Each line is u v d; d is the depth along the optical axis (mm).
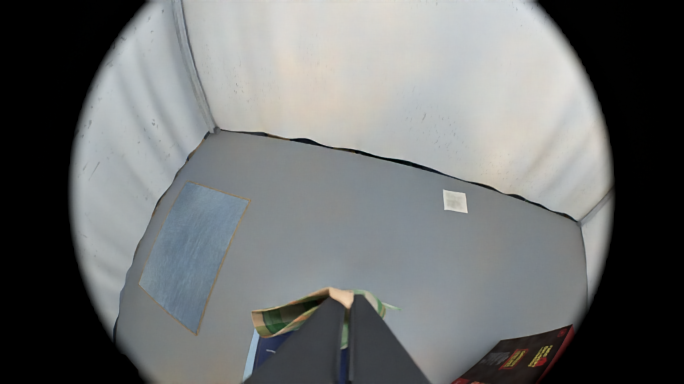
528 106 294
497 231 436
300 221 447
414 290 368
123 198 313
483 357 264
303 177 513
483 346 282
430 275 384
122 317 240
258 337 302
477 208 474
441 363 276
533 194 467
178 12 250
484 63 278
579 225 421
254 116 561
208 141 591
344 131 524
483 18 207
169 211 440
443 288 367
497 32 213
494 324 307
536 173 416
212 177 508
